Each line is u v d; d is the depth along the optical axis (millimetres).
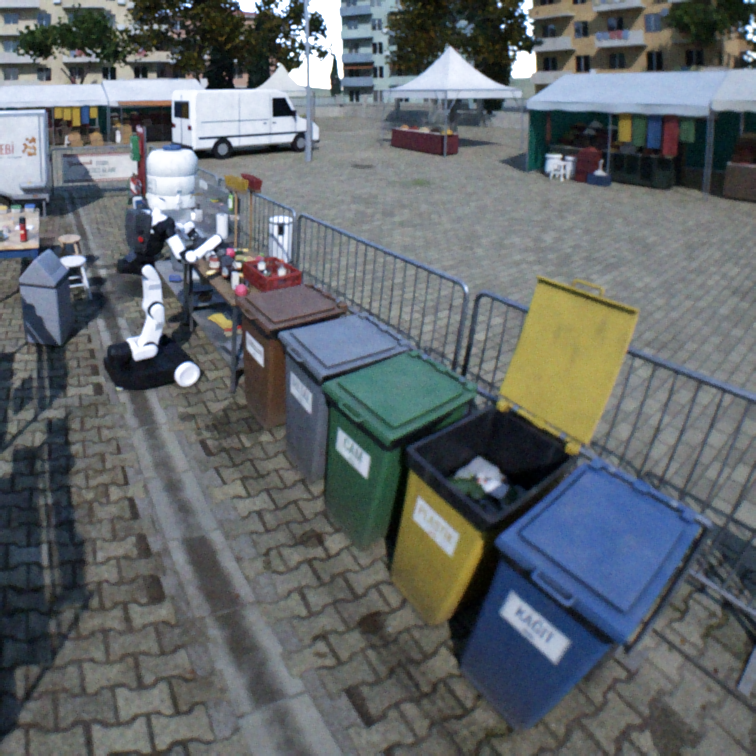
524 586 779
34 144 8152
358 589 1410
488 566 1090
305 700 910
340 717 815
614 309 1242
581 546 740
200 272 3806
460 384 1782
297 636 1218
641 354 1327
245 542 1806
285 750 722
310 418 2203
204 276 3709
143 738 796
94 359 3727
